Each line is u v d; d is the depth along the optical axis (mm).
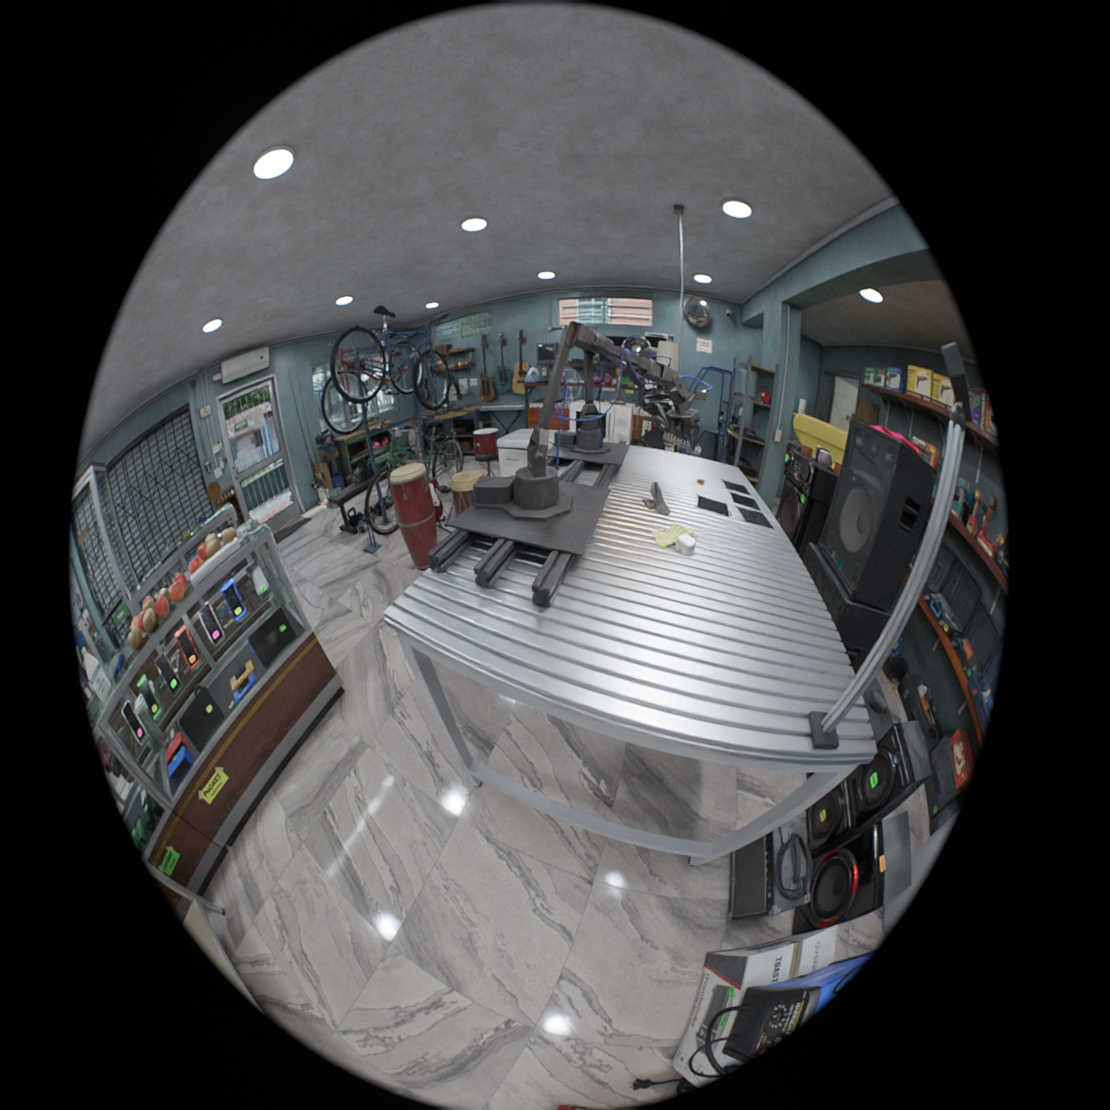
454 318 4375
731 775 917
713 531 754
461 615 524
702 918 486
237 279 671
